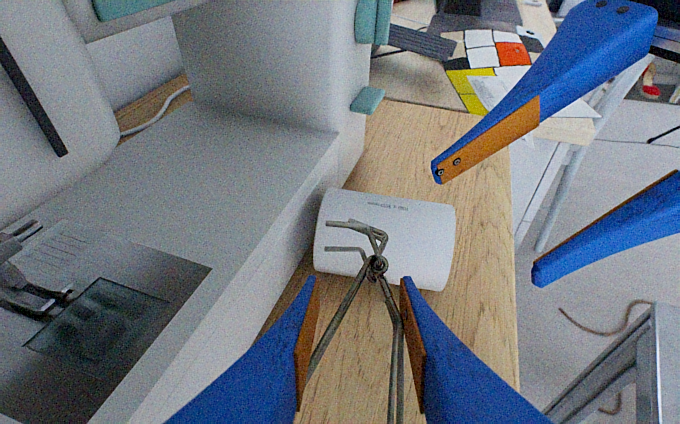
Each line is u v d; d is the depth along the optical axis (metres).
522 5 1.143
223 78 0.342
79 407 0.159
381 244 0.159
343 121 0.340
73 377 0.168
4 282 0.186
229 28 0.308
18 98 0.109
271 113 0.348
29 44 0.108
